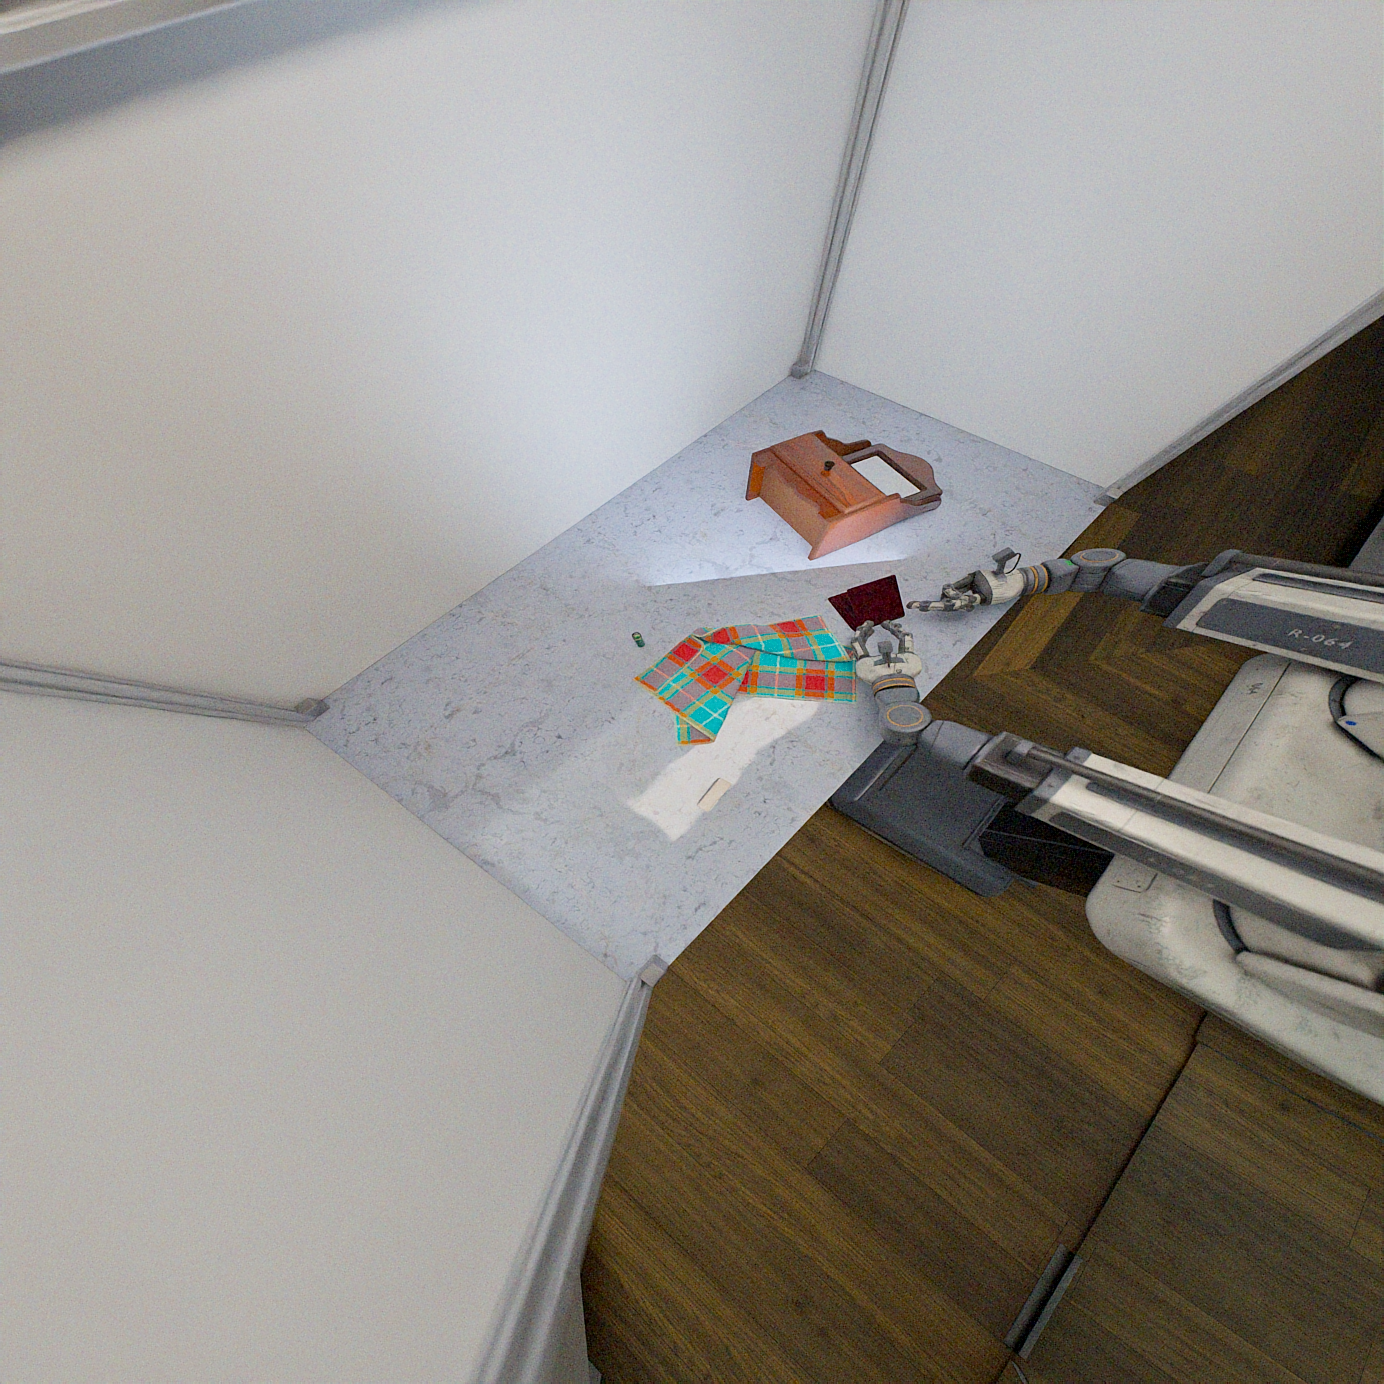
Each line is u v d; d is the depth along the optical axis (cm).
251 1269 18.4
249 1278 18.2
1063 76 49.0
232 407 37.8
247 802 44.8
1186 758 50.5
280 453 42.5
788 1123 108.7
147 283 30.2
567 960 52.9
